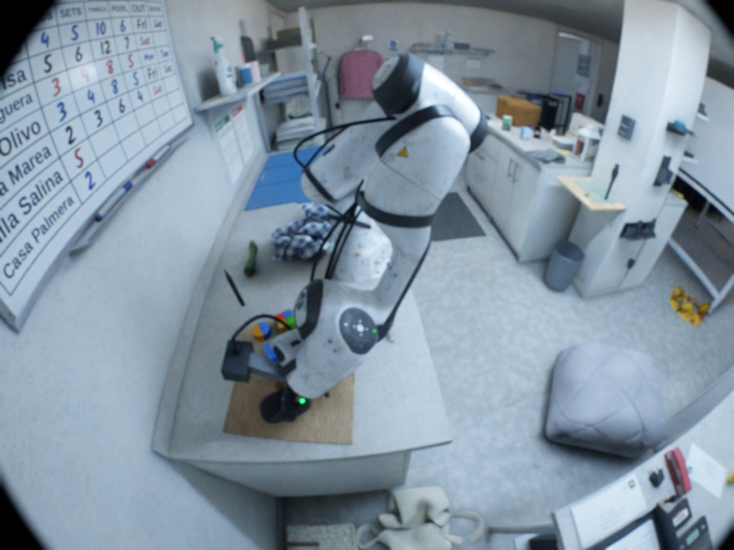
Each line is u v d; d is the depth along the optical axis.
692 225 2.644
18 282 0.230
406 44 3.149
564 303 1.926
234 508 0.756
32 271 0.261
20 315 0.227
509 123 2.037
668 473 0.464
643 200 1.339
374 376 0.687
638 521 0.404
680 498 0.398
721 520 0.276
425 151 0.368
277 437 0.580
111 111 0.432
